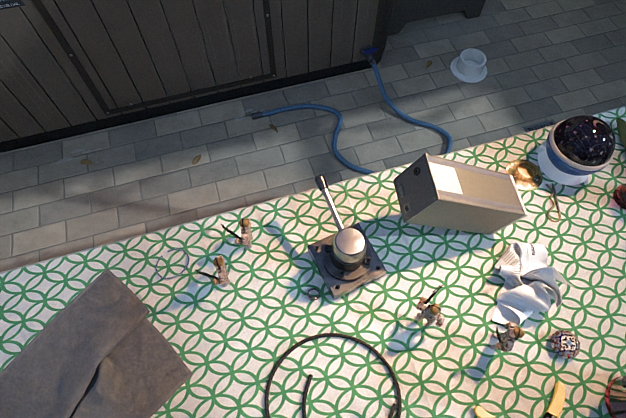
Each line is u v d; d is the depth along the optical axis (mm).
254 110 1961
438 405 720
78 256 839
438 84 2046
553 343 753
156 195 1750
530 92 2028
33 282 814
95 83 1676
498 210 762
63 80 1621
